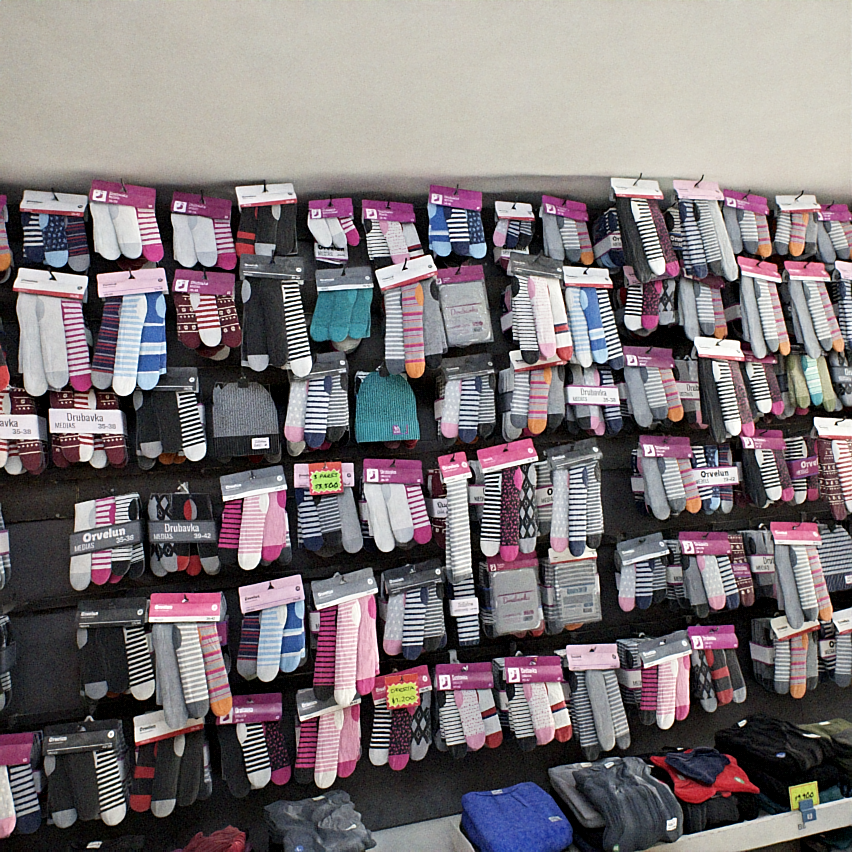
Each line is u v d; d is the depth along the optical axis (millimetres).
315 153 2009
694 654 2365
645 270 2334
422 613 2159
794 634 2453
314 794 2215
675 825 1897
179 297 2072
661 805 1903
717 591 2343
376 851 2128
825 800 2129
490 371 2303
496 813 2036
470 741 2156
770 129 2100
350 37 1495
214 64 1549
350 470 2204
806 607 2378
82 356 1990
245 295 2024
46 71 1524
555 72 1695
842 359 2654
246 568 2026
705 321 2455
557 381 2319
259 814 2172
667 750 2370
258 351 2015
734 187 2545
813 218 2629
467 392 2274
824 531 2533
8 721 2006
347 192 2300
